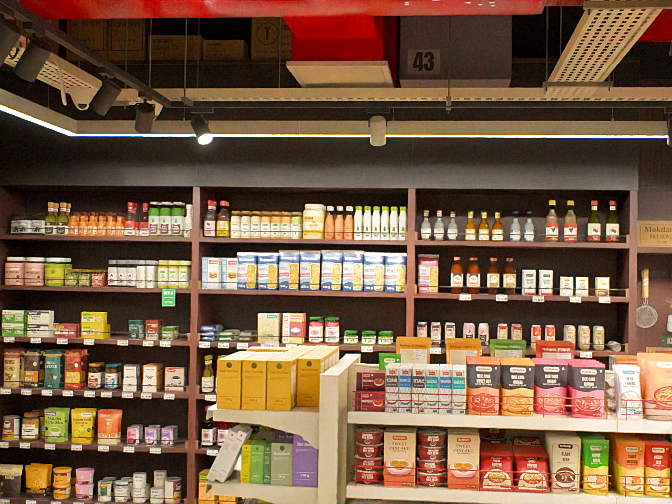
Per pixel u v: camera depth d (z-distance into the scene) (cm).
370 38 429.8
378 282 564.3
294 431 335.5
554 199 588.2
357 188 565.2
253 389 339.1
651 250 553.2
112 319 615.2
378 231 564.9
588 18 319.0
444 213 594.9
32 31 326.9
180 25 616.4
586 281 551.4
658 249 552.8
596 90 457.8
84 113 578.5
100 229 578.9
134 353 613.2
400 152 558.3
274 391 338.4
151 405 611.3
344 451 408.4
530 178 550.2
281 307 604.1
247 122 501.8
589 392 332.6
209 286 574.0
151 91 455.5
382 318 597.4
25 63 326.0
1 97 424.6
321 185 562.6
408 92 467.0
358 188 565.1
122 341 574.8
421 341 391.6
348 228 566.2
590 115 547.6
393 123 493.9
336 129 496.9
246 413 337.4
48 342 619.2
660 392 329.9
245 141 567.9
